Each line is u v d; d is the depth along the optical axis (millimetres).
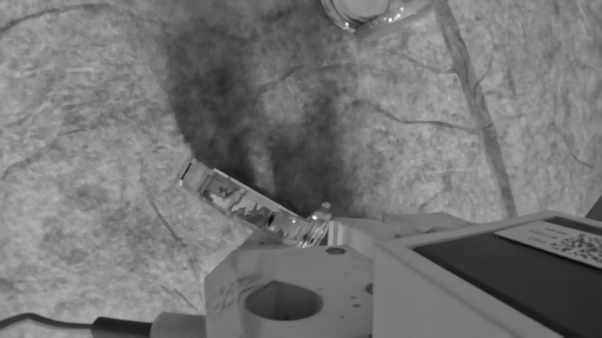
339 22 150
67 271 127
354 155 167
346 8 147
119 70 127
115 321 71
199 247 146
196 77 138
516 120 205
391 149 174
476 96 209
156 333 67
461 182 193
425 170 183
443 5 191
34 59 114
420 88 177
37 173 119
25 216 119
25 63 113
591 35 232
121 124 129
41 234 122
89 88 124
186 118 138
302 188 159
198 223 145
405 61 172
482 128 218
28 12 111
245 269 67
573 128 231
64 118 121
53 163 121
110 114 128
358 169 168
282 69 150
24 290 121
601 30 238
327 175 163
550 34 211
